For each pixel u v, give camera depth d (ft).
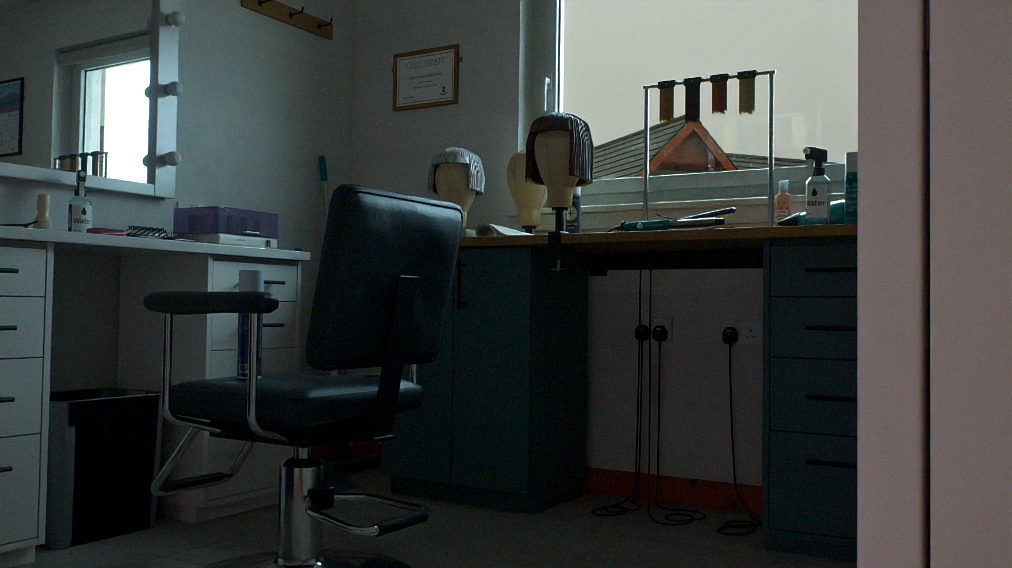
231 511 9.562
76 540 8.232
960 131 0.802
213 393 6.710
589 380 11.131
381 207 6.432
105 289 9.805
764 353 8.414
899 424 0.824
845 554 8.098
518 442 9.720
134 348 9.718
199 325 9.212
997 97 0.788
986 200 0.789
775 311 8.383
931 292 0.810
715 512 9.997
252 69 11.604
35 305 7.637
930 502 0.806
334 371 8.270
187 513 9.223
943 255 0.805
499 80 11.954
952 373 0.798
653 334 10.596
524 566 7.790
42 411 7.679
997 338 0.781
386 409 6.822
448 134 12.342
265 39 11.797
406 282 6.739
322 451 12.585
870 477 0.835
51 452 8.104
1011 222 0.779
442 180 10.958
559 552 8.256
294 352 10.208
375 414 6.740
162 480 7.467
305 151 12.410
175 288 9.417
